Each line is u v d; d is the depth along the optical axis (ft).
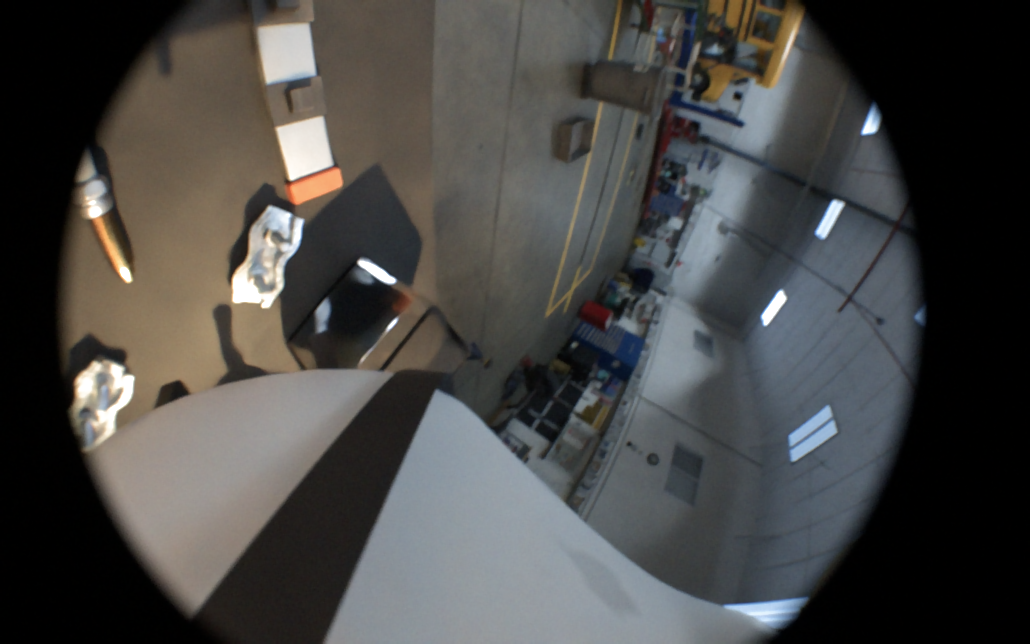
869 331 10.536
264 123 0.292
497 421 18.256
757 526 12.864
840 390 12.019
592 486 17.326
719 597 9.771
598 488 17.063
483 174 5.539
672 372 26.672
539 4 3.883
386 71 0.396
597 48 6.365
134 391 0.245
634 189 21.651
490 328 9.665
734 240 29.948
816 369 15.678
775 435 17.762
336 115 0.377
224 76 0.209
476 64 3.822
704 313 36.656
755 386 24.744
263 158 0.319
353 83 0.366
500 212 6.768
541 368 14.896
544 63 5.064
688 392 24.555
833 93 13.077
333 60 0.315
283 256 0.393
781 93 17.502
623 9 6.248
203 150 0.239
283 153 0.326
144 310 0.242
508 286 9.249
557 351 24.567
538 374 16.075
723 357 29.140
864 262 12.135
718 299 34.782
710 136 25.673
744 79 18.293
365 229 0.553
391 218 0.596
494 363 11.790
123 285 0.204
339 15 0.273
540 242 9.732
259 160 0.316
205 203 0.275
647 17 6.194
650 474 17.887
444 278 6.214
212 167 0.262
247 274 0.362
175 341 0.299
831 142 15.849
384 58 0.377
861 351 10.956
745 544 12.309
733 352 30.059
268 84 0.251
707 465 18.137
